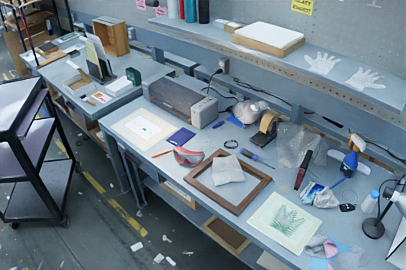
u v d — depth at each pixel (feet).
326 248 3.308
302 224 3.698
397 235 3.295
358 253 3.254
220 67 5.792
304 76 4.690
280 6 4.291
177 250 6.601
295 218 3.780
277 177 4.377
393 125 3.901
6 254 6.311
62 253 6.471
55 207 6.379
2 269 5.965
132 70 6.727
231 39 4.390
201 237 6.859
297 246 3.450
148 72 7.104
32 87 5.920
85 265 6.255
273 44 3.836
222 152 4.748
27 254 6.373
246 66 5.493
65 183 7.429
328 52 4.026
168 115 5.683
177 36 6.437
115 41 7.594
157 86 5.676
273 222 3.757
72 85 6.837
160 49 7.493
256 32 4.146
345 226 3.623
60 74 7.393
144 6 6.658
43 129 6.759
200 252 6.547
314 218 3.751
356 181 4.214
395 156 4.510
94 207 7.590
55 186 7.345
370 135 4.295
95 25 8.021
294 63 3.726
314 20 4.015
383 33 3.350
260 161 4.603
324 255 3.317
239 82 6.491
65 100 6.947
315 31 4.105
